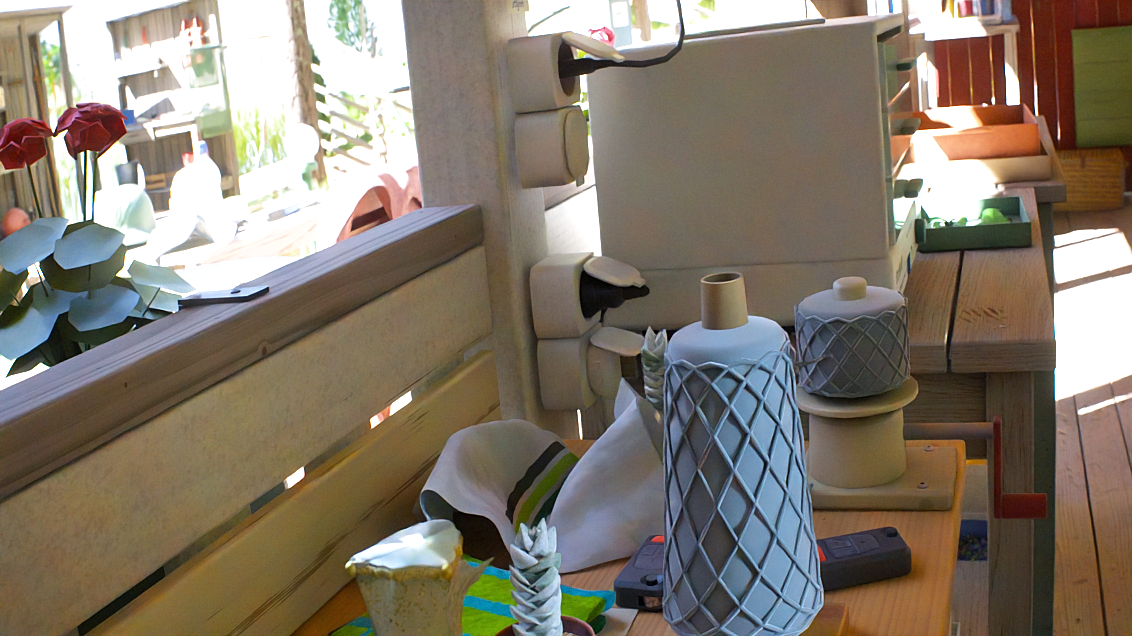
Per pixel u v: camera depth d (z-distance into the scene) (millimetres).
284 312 728
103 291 724
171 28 11015
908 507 736
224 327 671
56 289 725
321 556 725
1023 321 982
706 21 11885
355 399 808
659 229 1070
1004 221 1313
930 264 1234
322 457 786
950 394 995
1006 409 966
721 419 531
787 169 1011
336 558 741
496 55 982
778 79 998
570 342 1014
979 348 949
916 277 1188
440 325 929
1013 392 961
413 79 1005
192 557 626
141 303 753
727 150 1029
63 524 546
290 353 736
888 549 655
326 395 774
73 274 709
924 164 1694
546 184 993
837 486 759
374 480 788
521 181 998
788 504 543
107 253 687
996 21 4604
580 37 981
